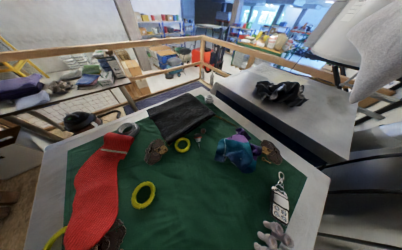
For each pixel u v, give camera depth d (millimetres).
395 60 347
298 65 1185
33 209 228
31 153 1059
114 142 321
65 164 292
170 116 427
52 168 284
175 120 414
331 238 446
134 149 331
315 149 407
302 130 425
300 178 298
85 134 360
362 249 361
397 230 337
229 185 277
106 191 251
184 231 216
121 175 280
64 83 1042
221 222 228
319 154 404
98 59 1197
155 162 305
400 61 341
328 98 604
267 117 506
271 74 789
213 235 215
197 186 272
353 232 410
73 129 1215
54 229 210
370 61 398
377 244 314
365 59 414
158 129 389
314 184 291
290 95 514
